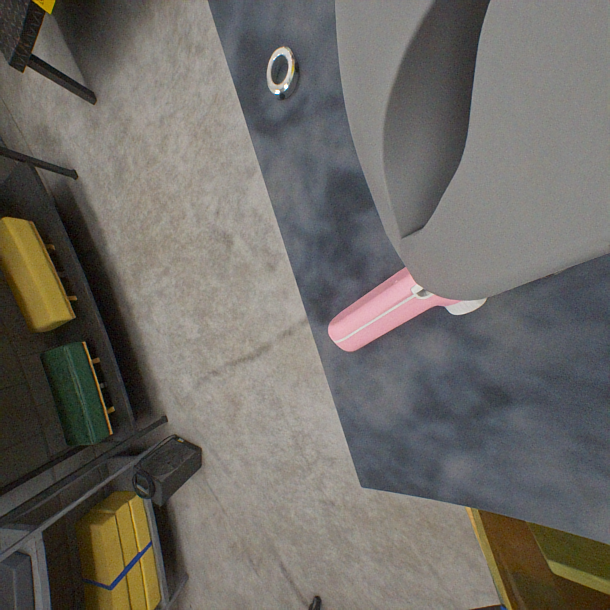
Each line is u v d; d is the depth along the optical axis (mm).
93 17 1565
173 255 1651
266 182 271
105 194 1862
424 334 221
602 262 171
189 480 1969
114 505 1938
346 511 1327
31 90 1974
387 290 190
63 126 1910
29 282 1727
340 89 223
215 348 1611
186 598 2156
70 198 2067
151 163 1590
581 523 200
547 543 423
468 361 209
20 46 1409
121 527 1868
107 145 1745
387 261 225
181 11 1297
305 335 1271
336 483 1329
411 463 247
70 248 1793
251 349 1464
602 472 189
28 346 2007
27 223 1760
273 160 263
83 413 1720
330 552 1418
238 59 264
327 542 1418
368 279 236
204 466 1858
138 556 1909
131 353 2088
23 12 1323
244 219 1332
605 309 173
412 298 181
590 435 188
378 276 231
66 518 1989
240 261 1394
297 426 1393
